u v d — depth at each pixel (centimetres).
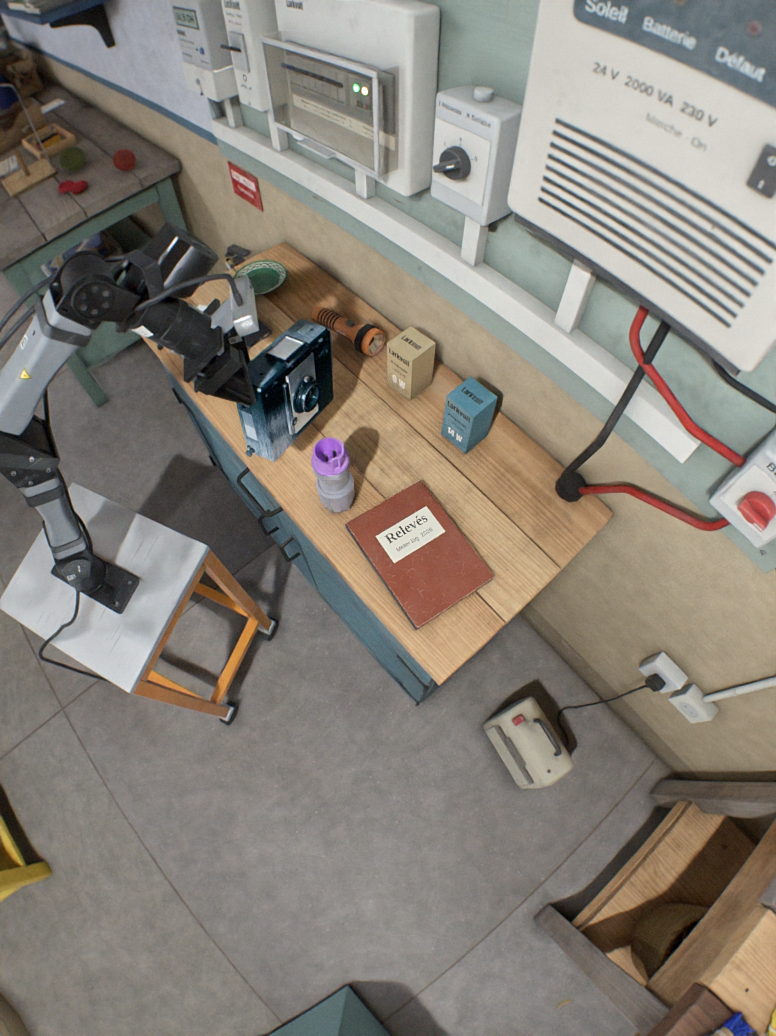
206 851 125.6
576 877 121.7
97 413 191.5
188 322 58.0
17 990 102.3
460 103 49.9
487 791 133.5
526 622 155.1
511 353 85.9
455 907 119.4
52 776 132.7
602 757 136.4
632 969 91.7
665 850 104.1
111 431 187.4
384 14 47.7
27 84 181.6
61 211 130.1
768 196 28.4
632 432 71.4
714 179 31.2
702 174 31.7
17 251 124.1
